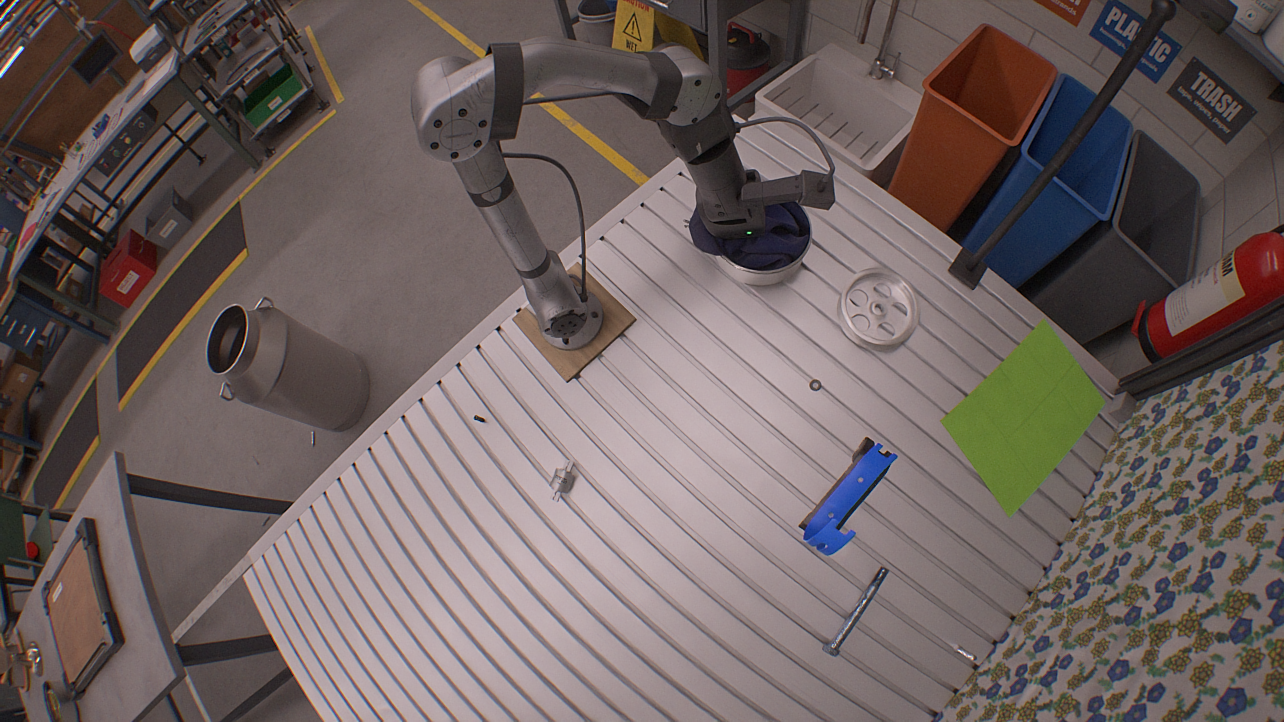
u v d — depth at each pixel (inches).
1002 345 27.24
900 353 27.54
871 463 22.74
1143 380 21.82
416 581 20.96
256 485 48.42
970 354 27.14
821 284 30.08
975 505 22.46
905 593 20.36
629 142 77.21
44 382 51.47
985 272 29.90
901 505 23.02
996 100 52.52
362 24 110.21
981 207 68.81
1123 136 38.94
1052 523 21.07
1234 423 12.74
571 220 70.14
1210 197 34.21
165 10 59.73
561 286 24.13
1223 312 19.68
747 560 22.14
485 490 24.59
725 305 29.71
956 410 25.47
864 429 25.43
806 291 29.89
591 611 20.96
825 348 28.00
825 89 71.70
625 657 19.33
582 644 19.72
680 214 33.04
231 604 37.38
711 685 18.39
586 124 79.84
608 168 74.69
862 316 28.88
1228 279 19.22
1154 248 38.62
